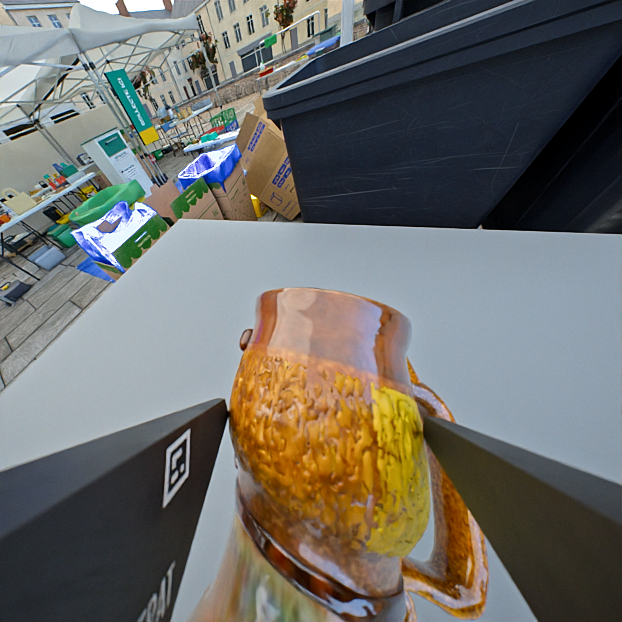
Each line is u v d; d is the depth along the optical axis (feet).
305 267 1.422
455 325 0.903
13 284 8.412
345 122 1.584
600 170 1.243
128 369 1.336
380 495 0.199
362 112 1.493
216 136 10.564
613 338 0.721
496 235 1.119
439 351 0.859
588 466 0.574
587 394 0.658
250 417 0.270
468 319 0.902
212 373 1.126
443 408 0.348
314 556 0.205
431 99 1.296
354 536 0.196
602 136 1.247
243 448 0.267
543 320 0.816
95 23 11.405
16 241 9.286
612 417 0.614
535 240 1.033
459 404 0.737
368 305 0.285
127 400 1.187
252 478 0.253
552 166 1.541
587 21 0.865
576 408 0.647
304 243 1.593
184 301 1.601
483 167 1.440
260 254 1.681
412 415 0.246
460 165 1.486
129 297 1.890
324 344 0.275
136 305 1.772
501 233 1.117
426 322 0.948
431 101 1.303
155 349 1.374
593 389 0.661
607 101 1.235
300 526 0.213
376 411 0.230
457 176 1.544
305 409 0.238
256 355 0.324
